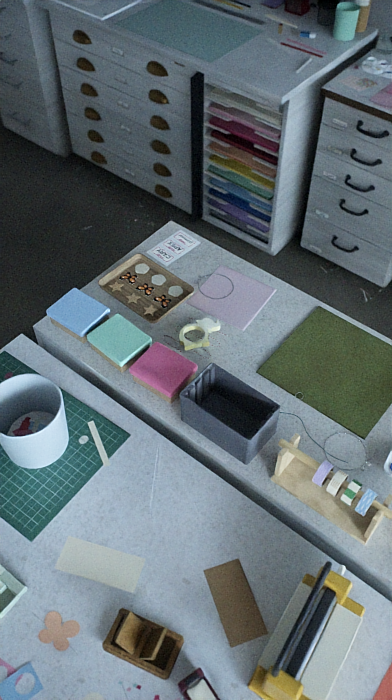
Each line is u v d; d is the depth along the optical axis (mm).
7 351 1140
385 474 984
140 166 2732
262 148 2250
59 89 2826
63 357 1180
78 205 2845
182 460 999
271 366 1113
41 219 2783
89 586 875
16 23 2591
